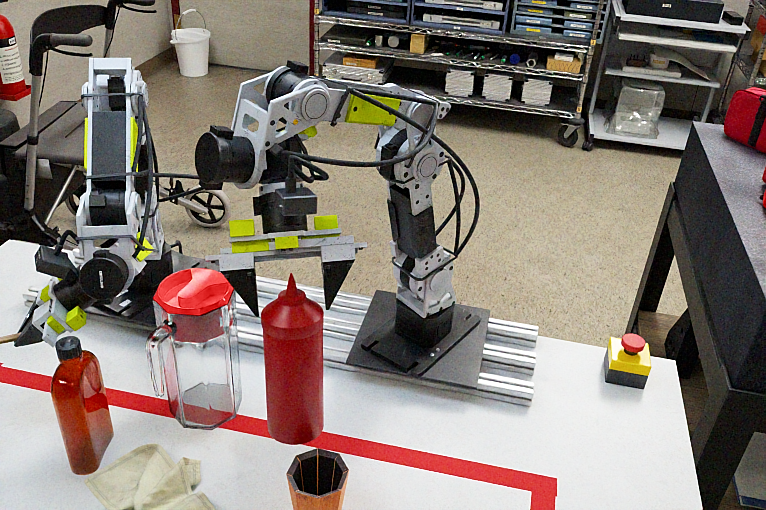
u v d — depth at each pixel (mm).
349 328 1308
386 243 3037
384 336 1267
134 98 1109
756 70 3600
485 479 1065
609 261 3013
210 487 1025
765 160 1786
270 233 875
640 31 3755
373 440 1119
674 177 3773
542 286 2824
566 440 1141
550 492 1051
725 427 1384
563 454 1116
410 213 1086
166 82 4587
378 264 2894
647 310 2349
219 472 1049
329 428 1135
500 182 3603
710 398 1434
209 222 3050
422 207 1083
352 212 3252
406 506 1016
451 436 1135
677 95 4348
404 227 1126
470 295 2744
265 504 1006
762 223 1496
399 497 1029
